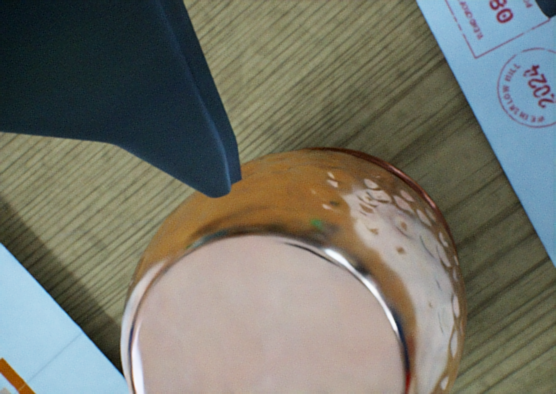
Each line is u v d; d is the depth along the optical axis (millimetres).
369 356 287
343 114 372
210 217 298
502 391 379
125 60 56
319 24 367
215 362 296
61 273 403
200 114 71
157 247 306
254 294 291
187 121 71
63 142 393
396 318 286
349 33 366
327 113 373
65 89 56
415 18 361
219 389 298
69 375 401
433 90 364
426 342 294
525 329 373
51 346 400
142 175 390
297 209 294
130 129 67
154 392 301
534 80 356
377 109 369
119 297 400
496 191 366
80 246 400
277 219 291
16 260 396
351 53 367
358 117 371
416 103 366
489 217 368
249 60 374
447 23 358
